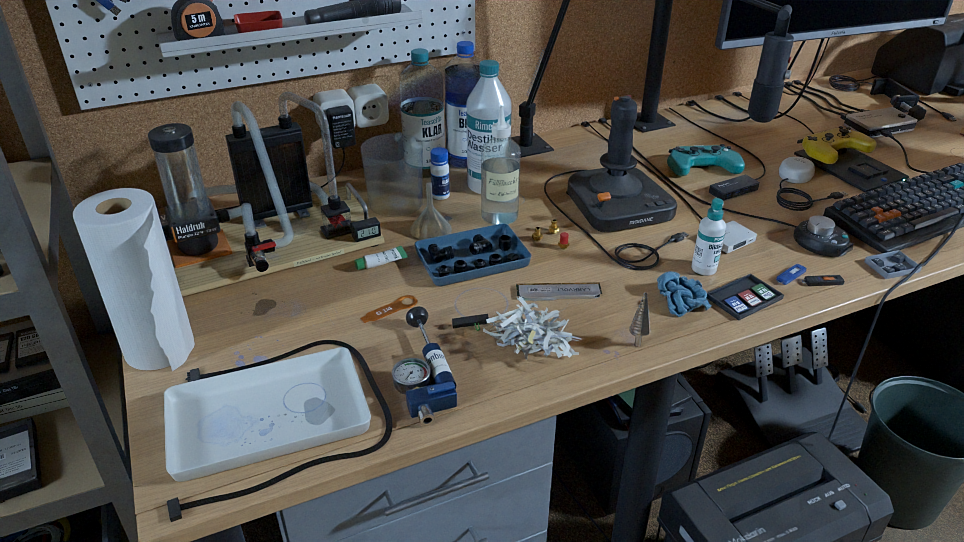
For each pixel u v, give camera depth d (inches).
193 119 52.95
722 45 56.44
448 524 46.03
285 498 34.31
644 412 46.79
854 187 57.69
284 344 42.50
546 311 42.43
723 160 59.33
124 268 36.90
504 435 43.72
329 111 53.90
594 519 67.26
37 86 47.77
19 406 49.83
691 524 49.72
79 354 40.81
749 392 76.54
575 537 65.73
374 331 43.46
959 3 80.19
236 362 41.26
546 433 45.33
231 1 49.08
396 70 57.39
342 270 48.42
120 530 60.39
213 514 33.19
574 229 52.58
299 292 46.48
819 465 53.33
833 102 71.20
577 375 40.53
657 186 54.95
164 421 37.68
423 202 55.55
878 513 50.68
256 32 47.03
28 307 38.01
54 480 46.30
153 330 39.36
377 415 38.08
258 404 38.56
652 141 64.13
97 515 61.69
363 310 45.05
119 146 51.81
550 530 66.30
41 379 49.54
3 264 39.26
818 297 46.29
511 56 60.91
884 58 75.18
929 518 65.52
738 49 70.63
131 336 39.31
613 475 63.63
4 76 45.95
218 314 44.68
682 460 65.69
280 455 35.66
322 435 35.75
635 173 56.58
